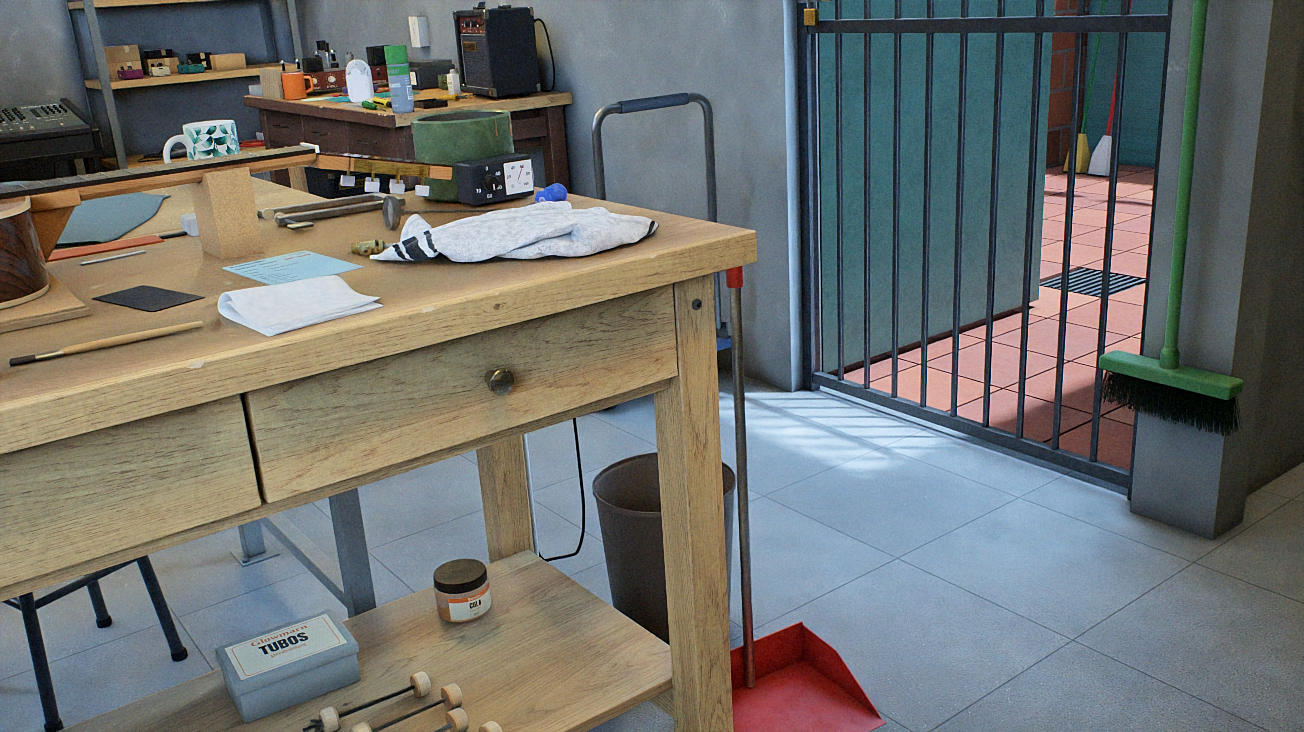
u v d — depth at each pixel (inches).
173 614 87.81
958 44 130.04
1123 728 68.13
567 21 143.84
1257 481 96.27
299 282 44.46
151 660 81.77
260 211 62.06
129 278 50.47
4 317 43.28
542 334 48.30
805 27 113.31
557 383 49.35
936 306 138.34
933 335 139.26
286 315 41.95
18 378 37.36
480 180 61.25
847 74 120.35
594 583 88.43
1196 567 85.27
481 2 147.49
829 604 83.43
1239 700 69.99
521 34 141.84
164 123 211.92
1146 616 79.42
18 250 44.83
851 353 130.76
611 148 142.75
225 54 205.15
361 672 63.46
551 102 145.44
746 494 69.48
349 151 150.29
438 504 103.84
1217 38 79.42
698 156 129.12
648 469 80.63
